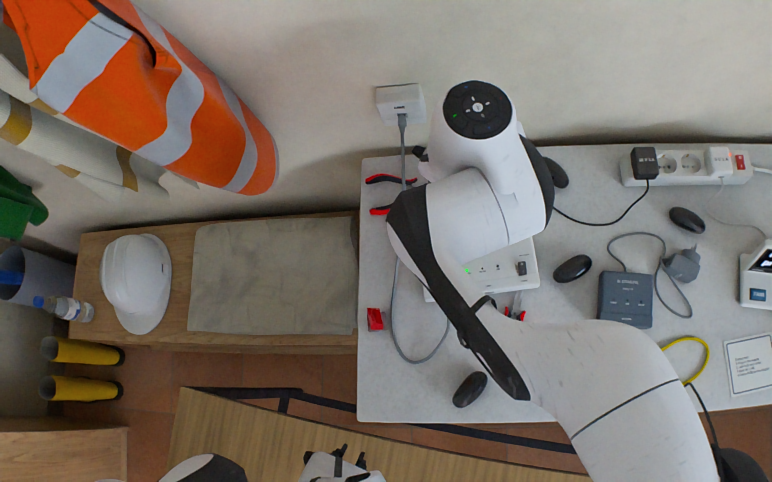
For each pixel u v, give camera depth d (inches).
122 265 48.73
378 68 28.68
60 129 28.19
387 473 35.47
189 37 24.98
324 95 31.56
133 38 18.77
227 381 68.19
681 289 31.74
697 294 31.42
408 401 33.71
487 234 20.21
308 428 37.37
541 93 30.82
